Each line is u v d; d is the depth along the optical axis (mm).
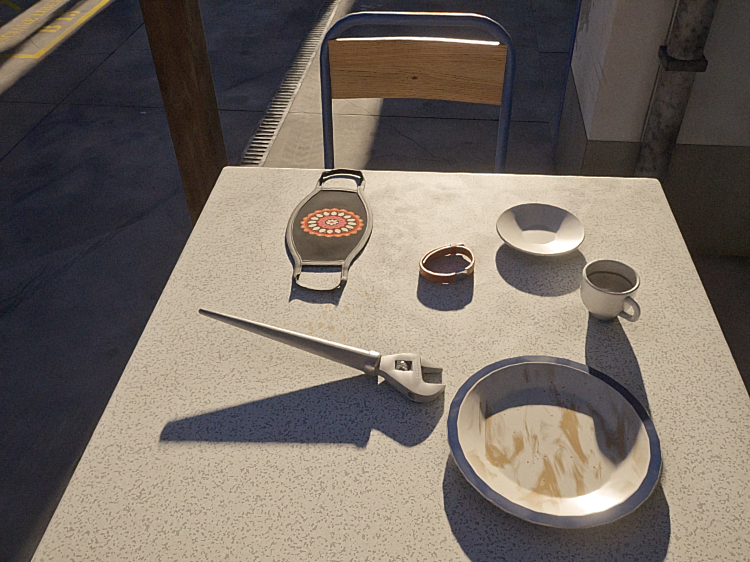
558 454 641
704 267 1997
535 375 709
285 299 823
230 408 698
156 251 2118
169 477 637
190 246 907
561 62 3119
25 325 1879
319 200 977
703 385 706
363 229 923
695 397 694
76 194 2377
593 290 748
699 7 1522
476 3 3745
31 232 2209
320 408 695
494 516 599
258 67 3162
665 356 738
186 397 710
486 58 1298
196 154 1568
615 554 570
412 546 580
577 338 761
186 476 638
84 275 2038
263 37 3442
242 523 600
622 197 970
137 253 2113
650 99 1763
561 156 2286
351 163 2490
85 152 2599
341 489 623
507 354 745
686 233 2006
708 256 2035
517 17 3569
